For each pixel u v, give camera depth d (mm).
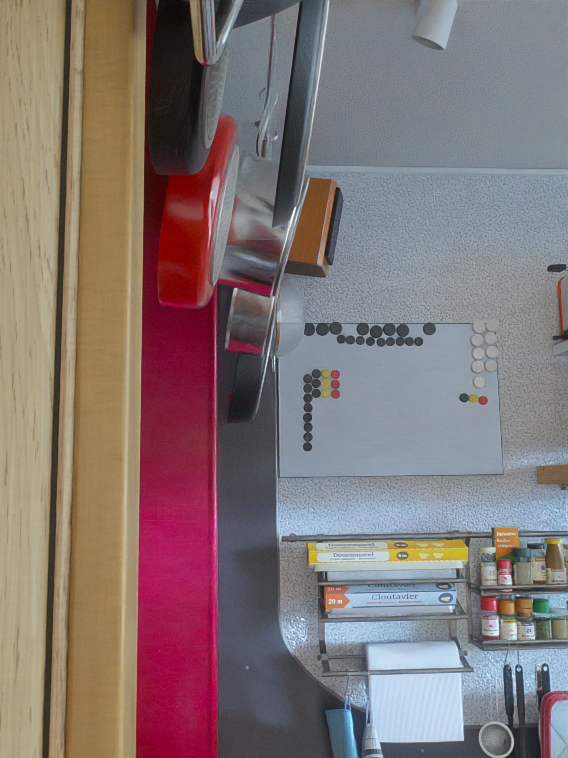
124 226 318
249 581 1792
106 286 313
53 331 312
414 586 1746
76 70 327
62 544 298
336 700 1765
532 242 1973
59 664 291
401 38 1410
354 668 1786
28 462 301
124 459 304
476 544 1848
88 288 313
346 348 1890
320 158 1918
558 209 1991
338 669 1783
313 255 1791
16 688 289
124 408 307
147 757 1711
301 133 508
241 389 1441
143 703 1728
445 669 1674
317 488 1843
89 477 301
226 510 1813
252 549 1803
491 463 1871
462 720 1681
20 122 322
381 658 1694
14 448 302
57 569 296
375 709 1677
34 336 309
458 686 1691
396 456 1858
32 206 317
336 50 1446
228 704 1748
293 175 534
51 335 311
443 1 1196
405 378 1888
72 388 307
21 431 303
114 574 297
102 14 331
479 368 1897
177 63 586
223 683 1754
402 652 1705
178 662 1746
